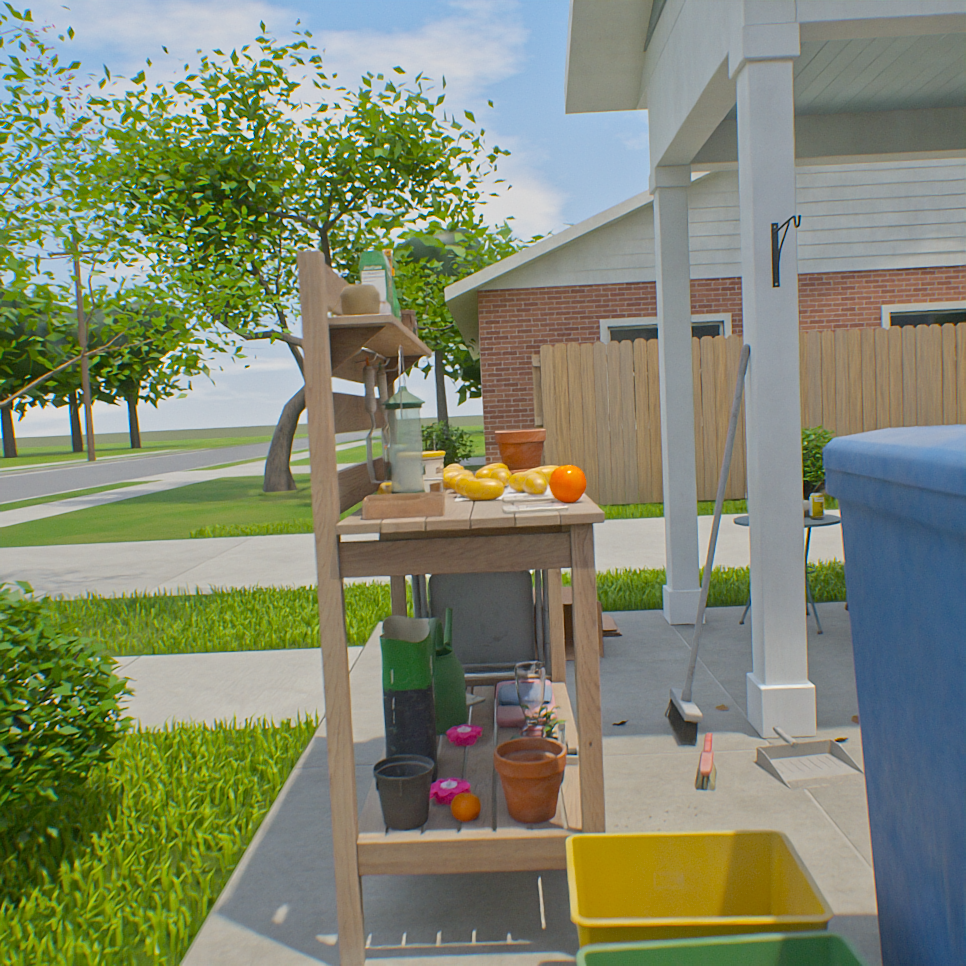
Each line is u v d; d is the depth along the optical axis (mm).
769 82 2869
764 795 2570
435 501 1806
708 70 3326
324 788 2770
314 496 1777
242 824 2492
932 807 1362
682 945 1399
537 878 2174
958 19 2876
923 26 2918
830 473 1649
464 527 1760
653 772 2769
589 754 1802
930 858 1391
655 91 4374
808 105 4284
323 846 2391
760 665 3043
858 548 1581
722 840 1754
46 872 2292
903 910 1538
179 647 4593
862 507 1538
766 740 2991
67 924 1995
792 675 3000
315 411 1765
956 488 1130
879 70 3864
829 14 2841
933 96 4238
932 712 1325
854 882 2087
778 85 2869
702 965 1400
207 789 2726
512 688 2726
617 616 4865
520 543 1783
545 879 2167
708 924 1465
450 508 1956
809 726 2993
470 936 1945
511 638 3114
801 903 1600
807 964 1405
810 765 2755
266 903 2120
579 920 1478
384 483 2126
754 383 2957
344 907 1834
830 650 4011
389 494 1909
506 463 2776
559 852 1825
